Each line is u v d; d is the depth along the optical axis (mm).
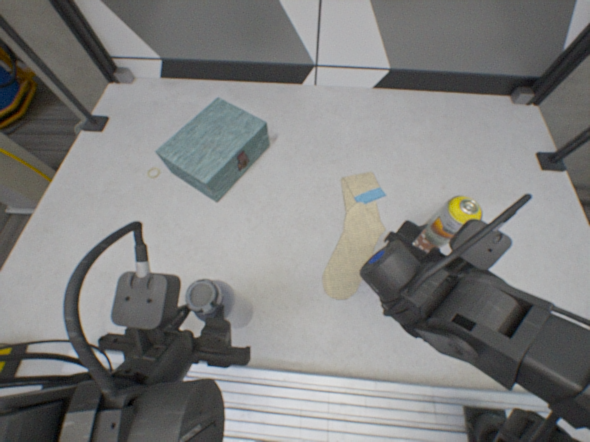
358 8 629
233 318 408
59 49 941
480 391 440
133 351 230
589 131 583
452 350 225
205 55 772
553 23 618
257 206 645
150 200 655
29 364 500
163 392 169
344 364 496
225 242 605
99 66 791
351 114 775
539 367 171
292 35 700
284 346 510
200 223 626
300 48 730
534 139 728
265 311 539
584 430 446
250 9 652
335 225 620
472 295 218
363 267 314
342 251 588
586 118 1078
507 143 723
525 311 206
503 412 422
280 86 831
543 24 622
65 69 1015
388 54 723
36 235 617
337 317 532
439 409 430
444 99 799
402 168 689
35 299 553
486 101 794
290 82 830
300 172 687
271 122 765
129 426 152
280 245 600
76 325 142
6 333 524
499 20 624
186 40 736
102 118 764
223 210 641
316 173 685
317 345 510
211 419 178
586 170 1380
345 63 758
